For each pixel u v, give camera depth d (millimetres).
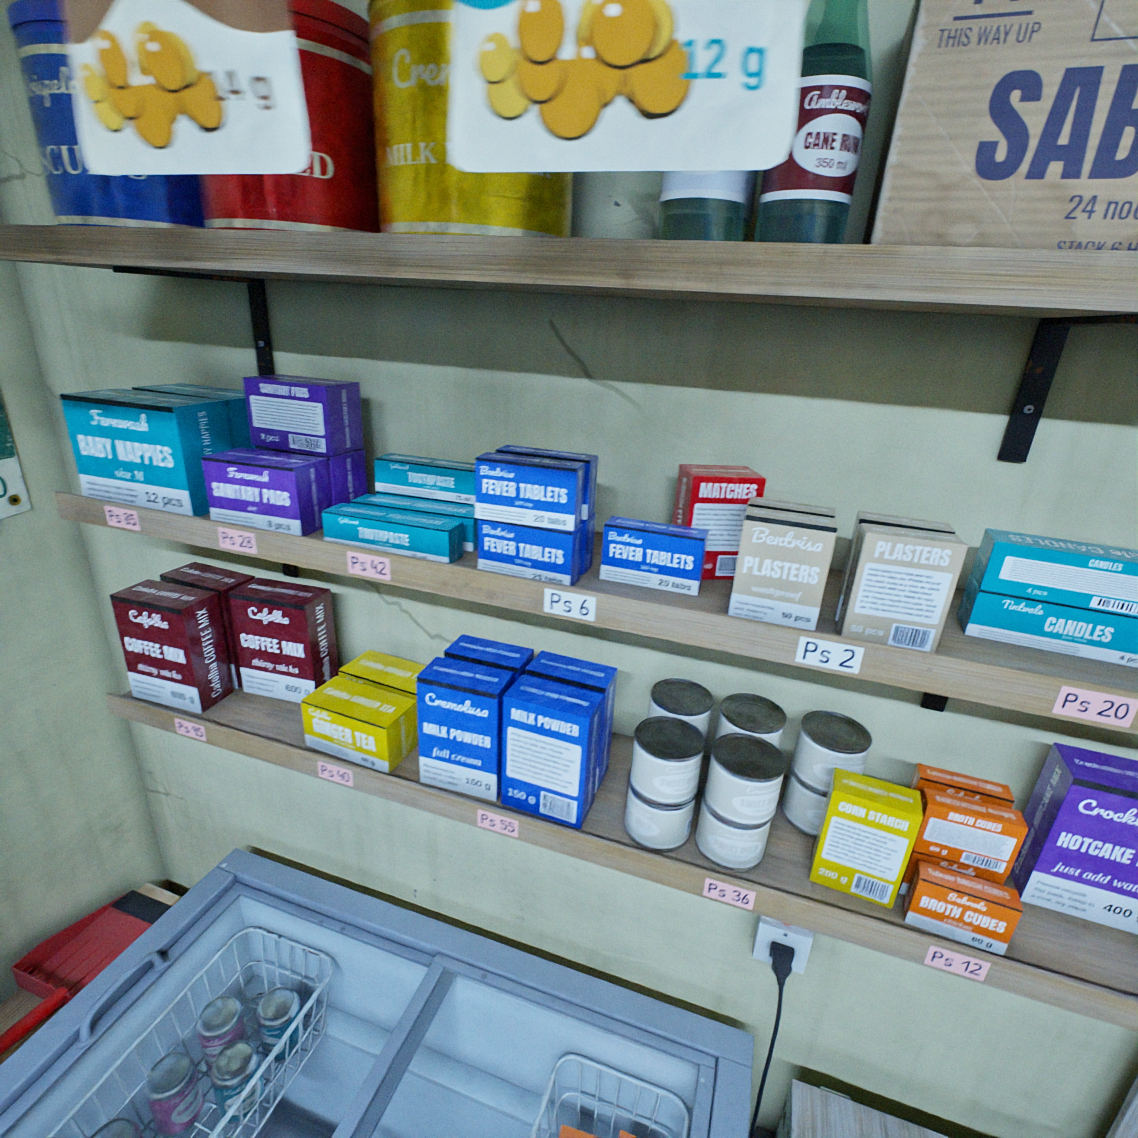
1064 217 399
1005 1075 876
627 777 800
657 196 646
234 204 583
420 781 773
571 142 177
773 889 636
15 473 991
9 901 1097
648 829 684
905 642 531
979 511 650
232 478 703
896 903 645
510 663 753
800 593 546
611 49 161
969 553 666
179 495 742
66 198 640
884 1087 953
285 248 562
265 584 898
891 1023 908
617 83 166
